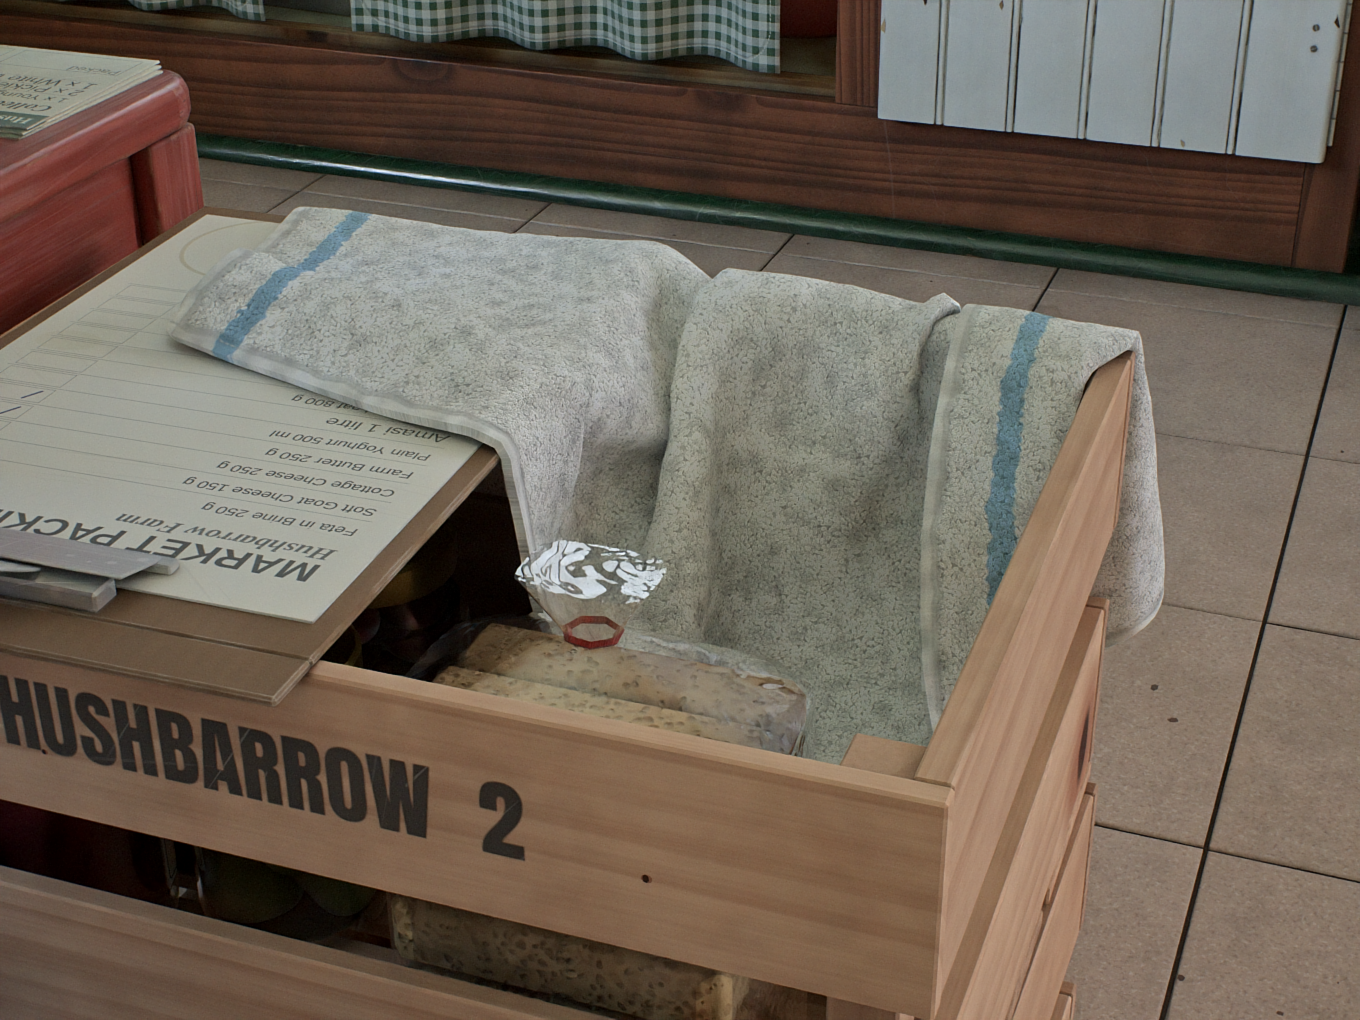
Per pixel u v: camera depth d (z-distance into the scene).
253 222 0.922
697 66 2.033
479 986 0.652
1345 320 1.823
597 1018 0.639
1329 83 1.770
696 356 0.822
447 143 2.139
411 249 0.880
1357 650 1.352
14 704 0.656
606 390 0.785
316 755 0.620
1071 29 1.828
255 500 0.692
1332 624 1.380
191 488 0.700
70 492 0.698
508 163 2.123
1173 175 1.876
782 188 2.024
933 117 1.912
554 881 0.610
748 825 0.574
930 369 0.821
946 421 0.799
